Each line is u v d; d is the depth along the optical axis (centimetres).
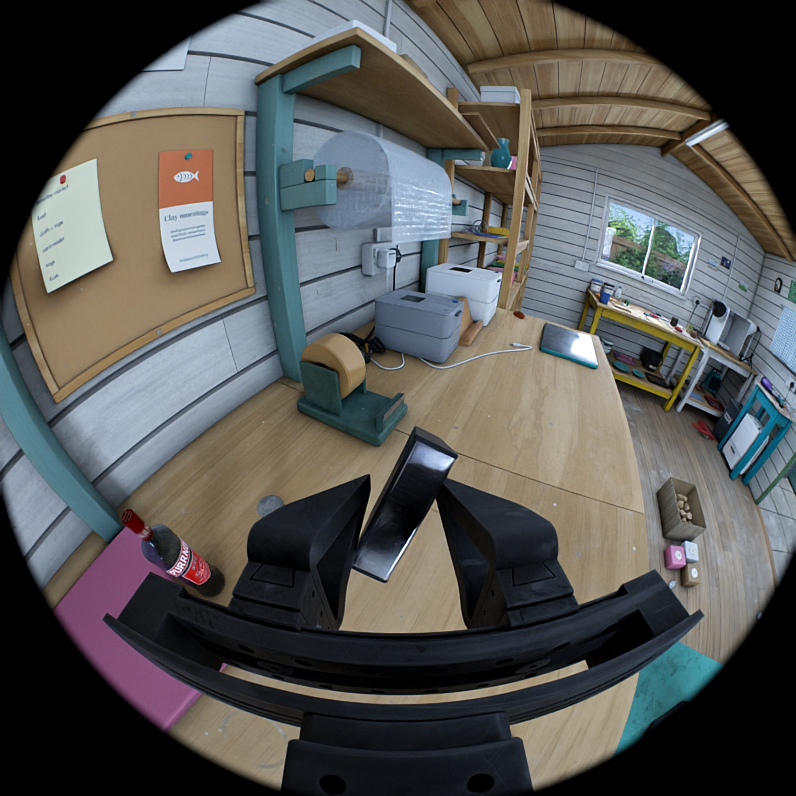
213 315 37.7
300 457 39.3
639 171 145.4
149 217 20.7
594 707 10.7
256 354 49.2
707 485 122.2
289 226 38.7
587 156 165.6
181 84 11.8
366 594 24.2
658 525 107.4
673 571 81.8
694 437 166.6
